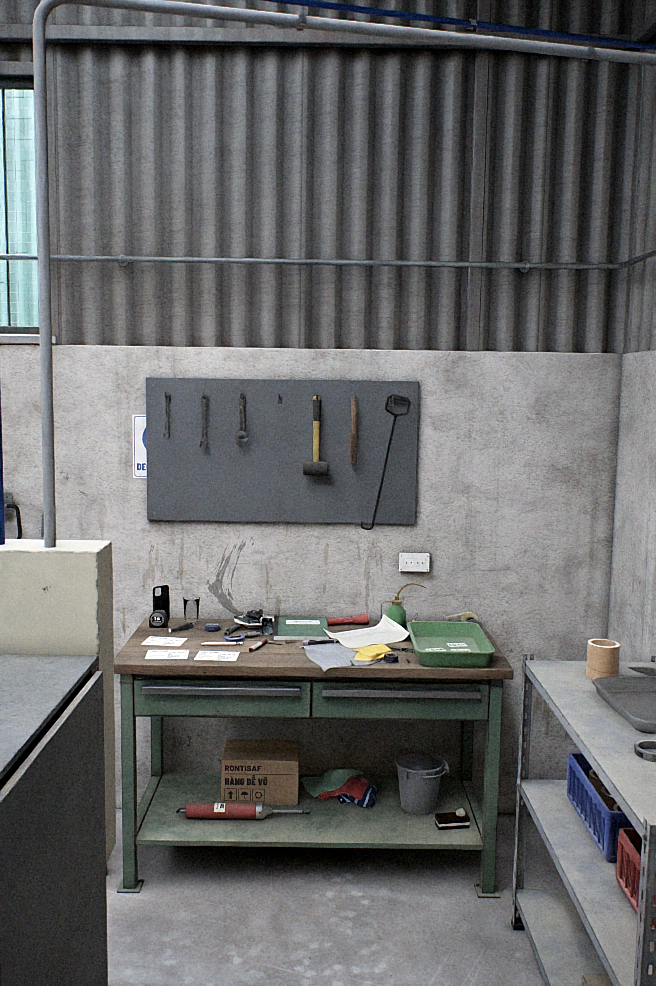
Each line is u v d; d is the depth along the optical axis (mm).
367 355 3551
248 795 3428
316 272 3539
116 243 3502
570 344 3549
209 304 3529
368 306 3544
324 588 3663
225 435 3565
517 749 3746
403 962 2795
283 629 3455
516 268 3517
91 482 3610
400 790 3405
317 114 3467
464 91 3447
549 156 3464
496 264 3455
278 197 3490
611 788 2005
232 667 3043
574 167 3469
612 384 3566
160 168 3485
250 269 3530
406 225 3518
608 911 2200
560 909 2872
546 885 3242
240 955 2817
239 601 3670
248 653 3185
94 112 3447
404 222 3517
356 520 3607
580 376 3562
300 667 3044
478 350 3551
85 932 1540
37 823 1268
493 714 3095
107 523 3630
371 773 3758
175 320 3543
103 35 3364
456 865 3369
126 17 3413
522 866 2979
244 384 3541
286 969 2753
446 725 3733
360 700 3086
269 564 3651
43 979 1307
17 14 3413
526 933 2954
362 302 3529
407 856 3429
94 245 3503
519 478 3610
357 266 3514
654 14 3132
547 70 3426
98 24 3423
